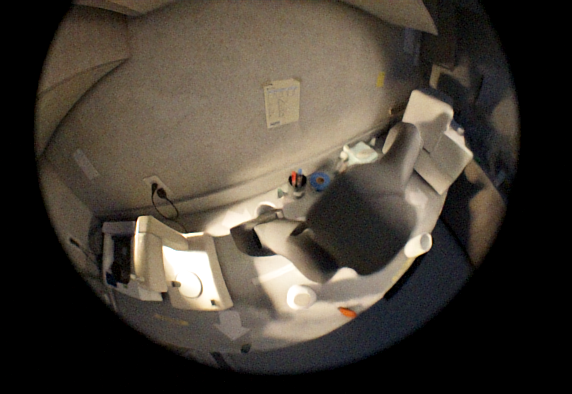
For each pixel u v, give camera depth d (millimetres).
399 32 409
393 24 343
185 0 157
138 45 159
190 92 278
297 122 456
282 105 398
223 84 303
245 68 303
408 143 108
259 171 513
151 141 284
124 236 216
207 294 171
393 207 55
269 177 520
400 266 197
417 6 108
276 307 188
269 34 277
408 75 641
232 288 241
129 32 128
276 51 307
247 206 514
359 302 148
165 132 294
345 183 75
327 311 153
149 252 136
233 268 305
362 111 583
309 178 608
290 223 166
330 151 598
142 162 295
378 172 83
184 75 251
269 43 289
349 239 57
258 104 368
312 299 166
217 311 152
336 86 440
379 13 276
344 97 484
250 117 379
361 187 70
